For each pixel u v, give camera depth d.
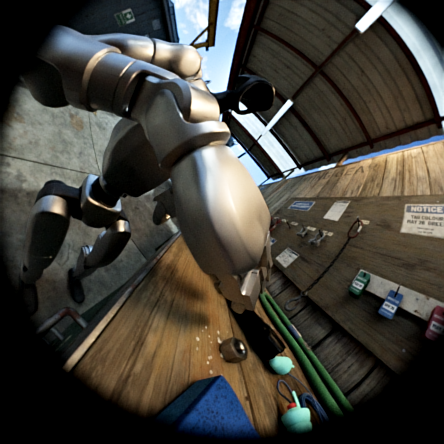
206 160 0.068
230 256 0.059
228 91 0.256
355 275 0.302
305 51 0.888
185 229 0.066
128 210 1.181
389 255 0.223
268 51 1.273
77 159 0.536
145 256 0.993
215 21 0.817
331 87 1.118
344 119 1.322
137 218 1.287
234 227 0.064
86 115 0.717
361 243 0.399
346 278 0.327
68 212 0.104
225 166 0.076
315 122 1.894
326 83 1.128
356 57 0.481
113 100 0.050
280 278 0.650
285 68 1.387
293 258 0.698
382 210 0.399
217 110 0.090
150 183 0.253
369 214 0.473
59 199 0.083
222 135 0.079
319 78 1.136
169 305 0.080
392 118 0.617
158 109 0.058
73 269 0.200
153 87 0.061
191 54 0.113
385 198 0.422
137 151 0.174
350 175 0.993
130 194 0.230
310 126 2.032
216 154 0.075
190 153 0.068
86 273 0.203
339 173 1.215
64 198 0.097
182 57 0.107
